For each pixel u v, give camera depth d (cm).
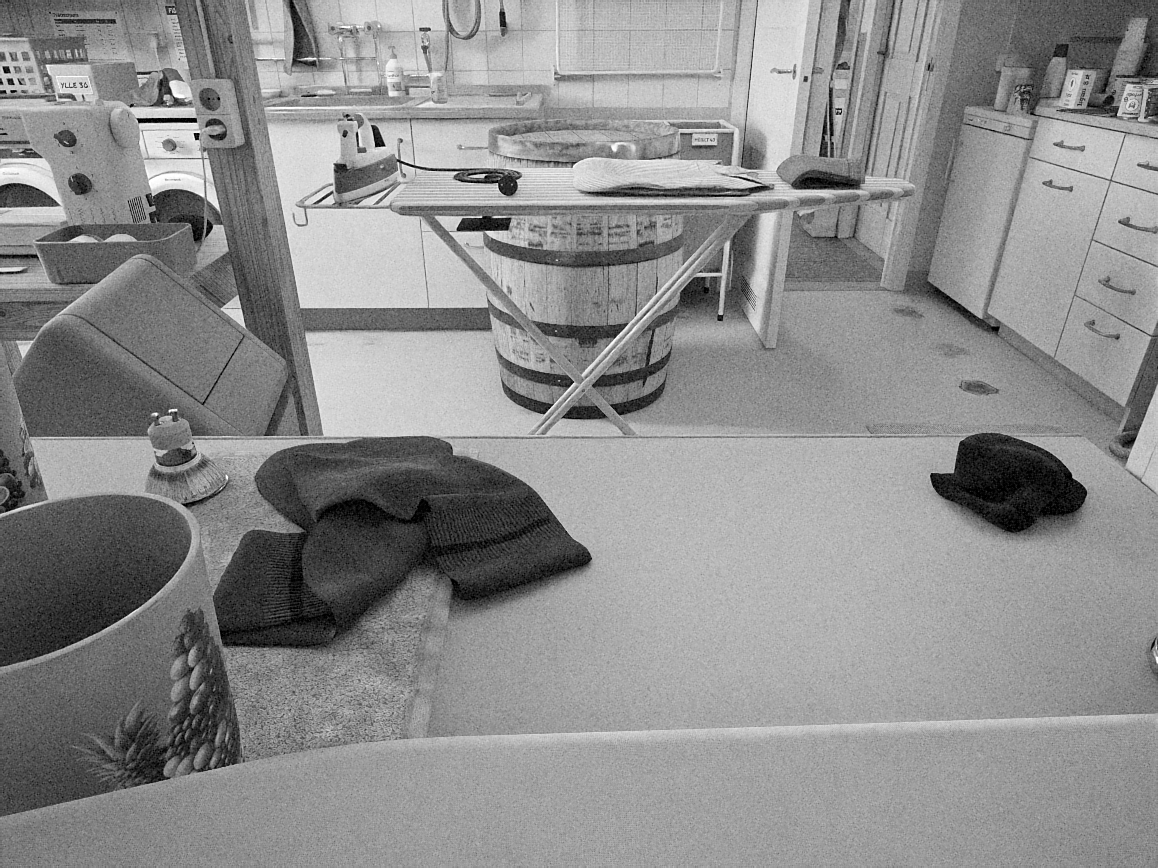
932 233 361.4
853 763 16.5
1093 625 37.1
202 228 167.5
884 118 418.9
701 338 317.8
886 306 353.0
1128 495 47.3
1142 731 17.2
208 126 141.0
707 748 16.9
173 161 289.3
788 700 33.1
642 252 227.3
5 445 41.1
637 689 33.7
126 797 16.0
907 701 33.0
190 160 289.1
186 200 336.7
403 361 297.3
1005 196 299.3
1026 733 17.2
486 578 38.7
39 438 54.5
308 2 315.7
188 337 110.7
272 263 157.8
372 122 282.4
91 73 275.3
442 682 34.1
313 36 317.4
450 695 33.4
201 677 22.1
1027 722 17.7
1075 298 259.1
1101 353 246.4
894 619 37.5
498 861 14.6
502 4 311.7
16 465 42.0
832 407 259.9
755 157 324.1
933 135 339.1
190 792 16.0
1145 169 226.8
